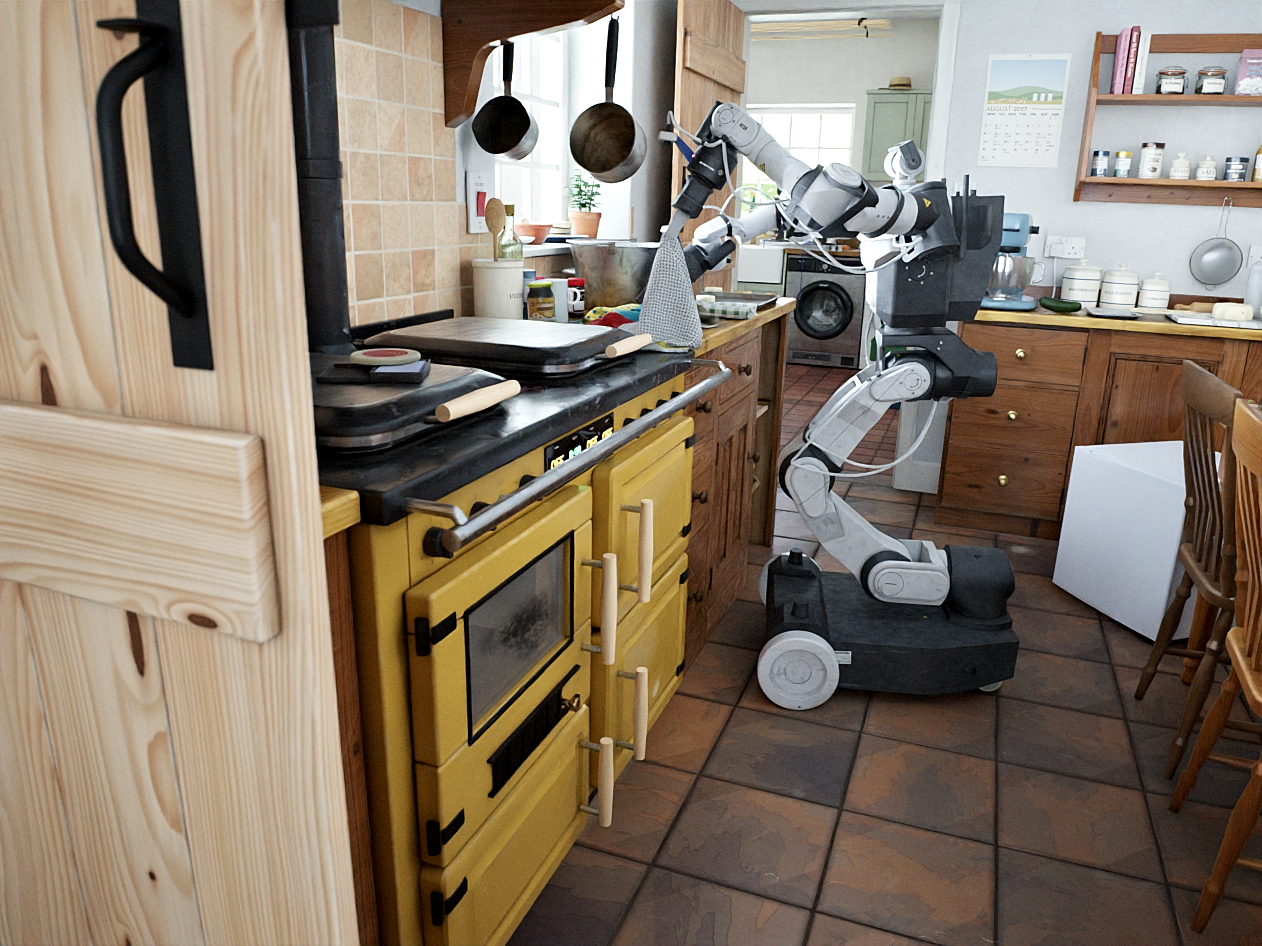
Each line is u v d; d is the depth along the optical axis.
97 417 0.561
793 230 2.490
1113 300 3.398
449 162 2.089
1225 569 1.846
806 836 1.789
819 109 7.325
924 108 6.567
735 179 3.920
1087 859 1.733
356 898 1.079
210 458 0.525
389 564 1.013
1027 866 1.713
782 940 1.528
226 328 0.521
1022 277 3.267
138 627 0.619
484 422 1.266
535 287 2.148
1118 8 3.284
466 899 1.210
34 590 0.652
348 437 1.063
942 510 3.575
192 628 0.599
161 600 0.573
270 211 0.489
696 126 3.334
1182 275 3.437
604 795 1.531
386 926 1.139
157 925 0.708
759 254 6.971
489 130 2.155
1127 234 3.468
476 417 1.294
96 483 0.567
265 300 0.505
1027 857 1.737
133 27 0.462
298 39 1.424
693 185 1.855
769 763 2.025
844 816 1.851
